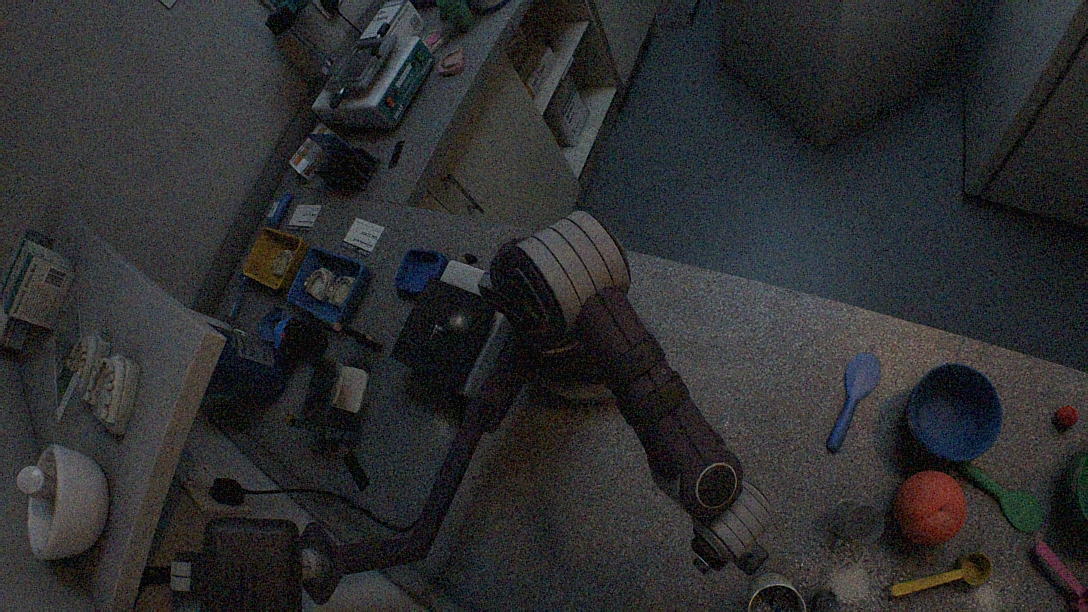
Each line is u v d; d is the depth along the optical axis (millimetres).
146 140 874
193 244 1044
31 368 524
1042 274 1095
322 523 691
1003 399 439
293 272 995
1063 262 1071
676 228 1672
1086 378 395
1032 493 390
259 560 270
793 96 1486
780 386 563
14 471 359
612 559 569
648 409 248
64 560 303
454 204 1142
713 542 259
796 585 474
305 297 972
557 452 649
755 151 1647
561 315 260
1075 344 993
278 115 1148
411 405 772
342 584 544
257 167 1142
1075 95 736
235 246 1137
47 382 466
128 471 307
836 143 1527
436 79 1069
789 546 493
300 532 631
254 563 268
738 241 1562
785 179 1565
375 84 998
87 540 277
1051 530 366
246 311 1061
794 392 553
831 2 1012
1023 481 399
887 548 446
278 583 270
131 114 826
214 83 970
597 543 584
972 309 1172
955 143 1337
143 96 836
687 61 1917
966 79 1310
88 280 494
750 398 573
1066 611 325
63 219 704
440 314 705
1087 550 336
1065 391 404
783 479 523
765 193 1579
